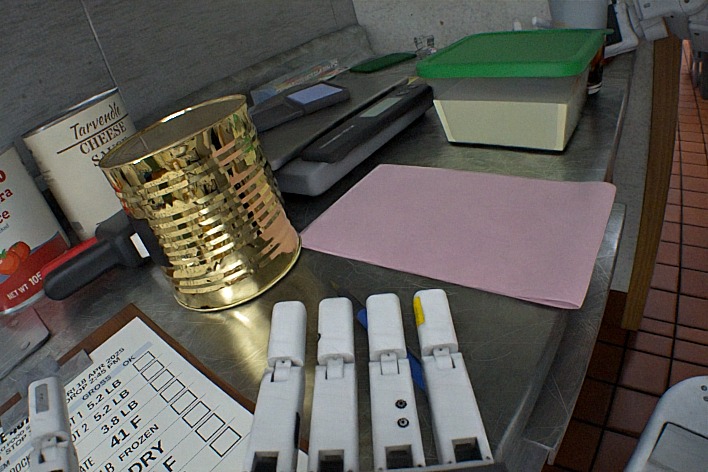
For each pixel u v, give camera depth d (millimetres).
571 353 280
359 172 501
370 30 1175
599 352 1163
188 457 223
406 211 395
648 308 1230
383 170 483
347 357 157
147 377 289
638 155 911
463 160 461
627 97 562
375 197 433
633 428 930
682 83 2731
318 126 513
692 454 584
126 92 710
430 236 352
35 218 456
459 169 445
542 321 249
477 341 252
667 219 1551
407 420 125
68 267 407
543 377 245
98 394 284
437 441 121
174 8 746
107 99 500
